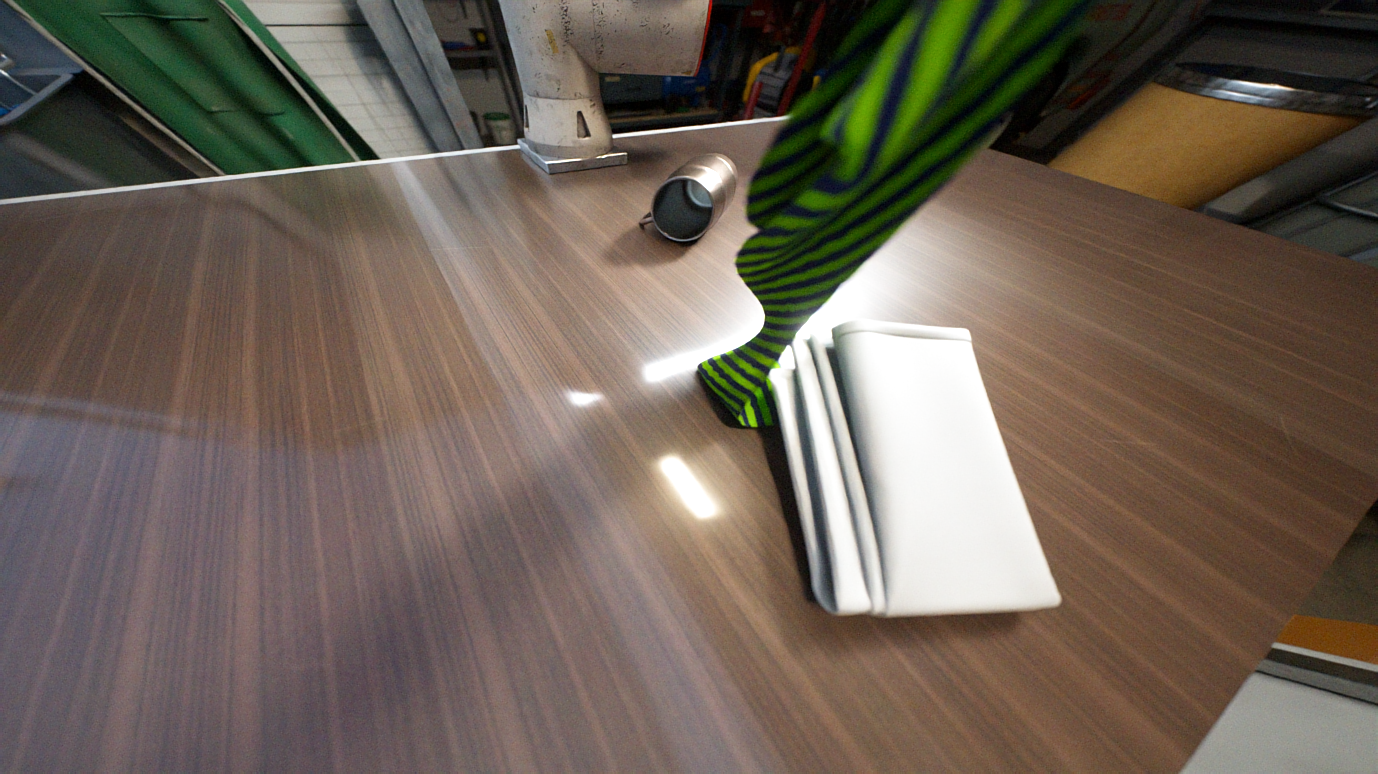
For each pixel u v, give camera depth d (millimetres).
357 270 314
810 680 147
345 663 145
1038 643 159
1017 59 71
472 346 261
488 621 156
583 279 319
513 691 142
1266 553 188
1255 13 1934
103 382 228
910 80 67
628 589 166
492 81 2338
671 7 325
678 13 329
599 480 199
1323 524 200
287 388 230
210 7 646
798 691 145
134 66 691
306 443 206
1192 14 2174
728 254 355
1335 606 858
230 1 615
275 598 158
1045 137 2936
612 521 185
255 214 368
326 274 308
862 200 115
